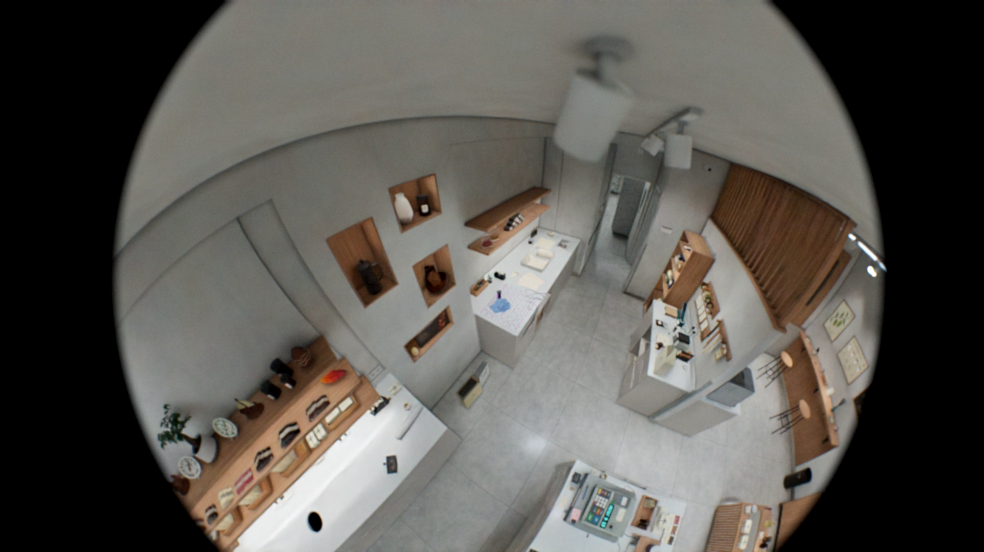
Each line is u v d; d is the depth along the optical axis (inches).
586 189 131.01
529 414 91.83
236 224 21.95
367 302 48.25
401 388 68.78
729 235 65.84
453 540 47.48
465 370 111.92
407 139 40.49
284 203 24.70
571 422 86.96
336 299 39.62
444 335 83.00
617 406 90.08
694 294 88.70
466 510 58.05
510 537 49.05
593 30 5.14
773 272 34.20
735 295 52.39
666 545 22.33
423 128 42.49
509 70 12.20
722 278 64.67
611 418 85.75
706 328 66.27
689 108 12.28
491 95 22.69
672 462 61.77
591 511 34.64
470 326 100.00
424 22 4.68
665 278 117.21
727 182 72.19
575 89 8.12
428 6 3.68
